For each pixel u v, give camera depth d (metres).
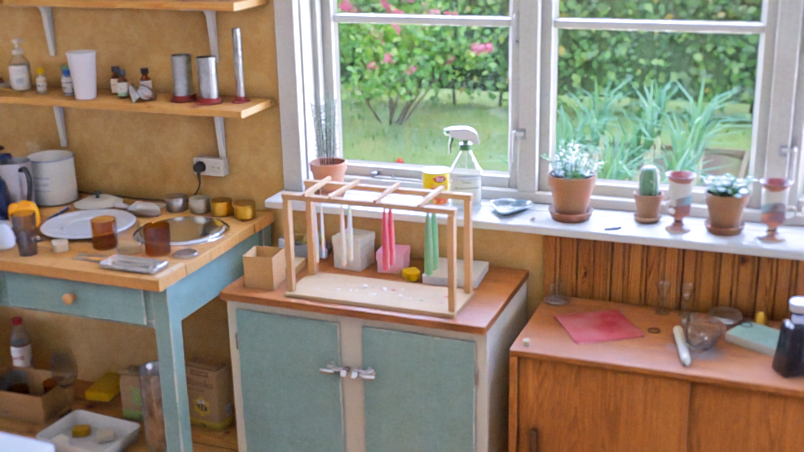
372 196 3.082
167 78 3.236
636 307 2.837
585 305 2.859
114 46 3.273
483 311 2.680
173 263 2.783
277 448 2.964
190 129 3.259
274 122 3.142
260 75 3.113
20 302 2.895
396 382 2.753
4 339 3.819
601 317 2.773
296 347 2.838
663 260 2.814
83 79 3.139
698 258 2.777
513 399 2.644
